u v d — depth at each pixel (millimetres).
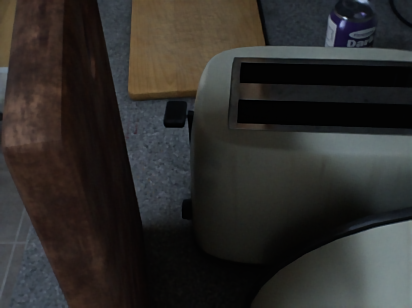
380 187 519
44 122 223
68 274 283
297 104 546
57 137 220
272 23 952
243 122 569
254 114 560
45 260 657
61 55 250
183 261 650
